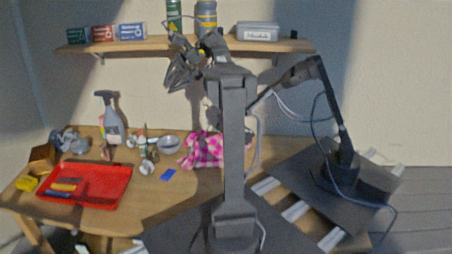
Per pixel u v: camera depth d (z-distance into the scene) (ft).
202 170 3.229
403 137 3.812
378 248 2.722
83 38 3.107
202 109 3.912
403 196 3.415
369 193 2.566
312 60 2.330
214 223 1.866
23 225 2.861
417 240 2.736
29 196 2.719
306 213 2.612
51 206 2.618
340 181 2.695
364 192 2.606
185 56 2.451
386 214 3.160
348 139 2.534
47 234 4.390
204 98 3.815
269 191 2.909
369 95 3.519
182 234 2.275
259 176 3.128
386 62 3.235
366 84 3.440
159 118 4.064
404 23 2.922
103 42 3.116
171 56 3.523
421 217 3.041
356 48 3.198
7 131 3.475
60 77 3.831
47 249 3.261
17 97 3.657
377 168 3.002
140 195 2.845
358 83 3.448
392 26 2.971
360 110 3.659
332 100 2.426
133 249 2.134
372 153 3.317
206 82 1.569
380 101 3.545
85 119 4.215
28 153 3.973
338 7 2.958
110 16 3.277
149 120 4.100
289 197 2.820
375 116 3.680
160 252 2.103
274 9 3.073
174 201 2.782
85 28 3.053
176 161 3.370
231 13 3.154
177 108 3.942
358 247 2.205
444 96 3.353
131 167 3.261
